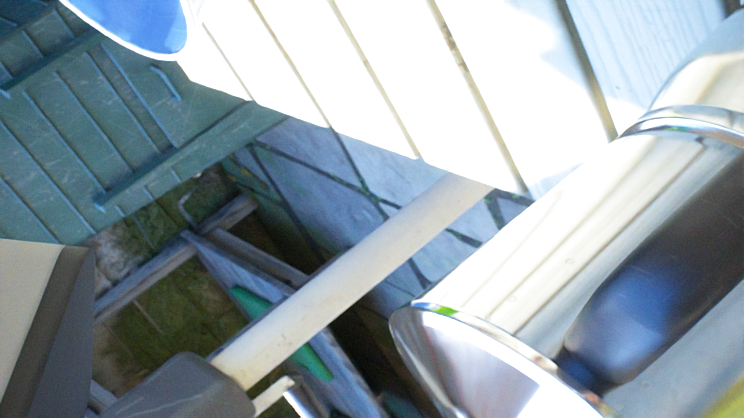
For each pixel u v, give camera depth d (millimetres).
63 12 2361
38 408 71
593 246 279
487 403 276
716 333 268
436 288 293
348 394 3729
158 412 876
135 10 660
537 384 260
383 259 963
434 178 2576
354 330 4064
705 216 216
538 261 280
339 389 3765
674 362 263
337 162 2909
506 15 481
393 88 606
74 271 79
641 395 258
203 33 731
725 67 315
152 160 2644
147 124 2595
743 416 271
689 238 214
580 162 533
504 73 518
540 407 264
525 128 543
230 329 3921
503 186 607
